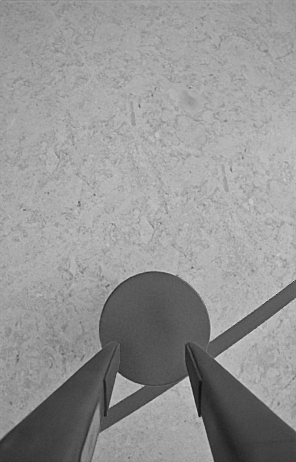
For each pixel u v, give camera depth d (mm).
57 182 295
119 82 322
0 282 272
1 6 339
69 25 336
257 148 315
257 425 70
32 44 328
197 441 253
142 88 322
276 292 285
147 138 310
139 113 315
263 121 323
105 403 104
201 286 282
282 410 262
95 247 284
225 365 269
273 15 359
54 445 63
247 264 289
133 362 176
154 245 288
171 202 297
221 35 345
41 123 307
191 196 300
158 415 257
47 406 81
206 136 314
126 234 288
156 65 329
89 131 308
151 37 338
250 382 267
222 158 310
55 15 338
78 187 295
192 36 342
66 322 269
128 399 258
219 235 293
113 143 307
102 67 325
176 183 302
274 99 330
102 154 304
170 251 287
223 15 353
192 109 320
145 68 328
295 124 325
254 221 298
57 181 295
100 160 302
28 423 71
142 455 248
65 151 302
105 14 342
